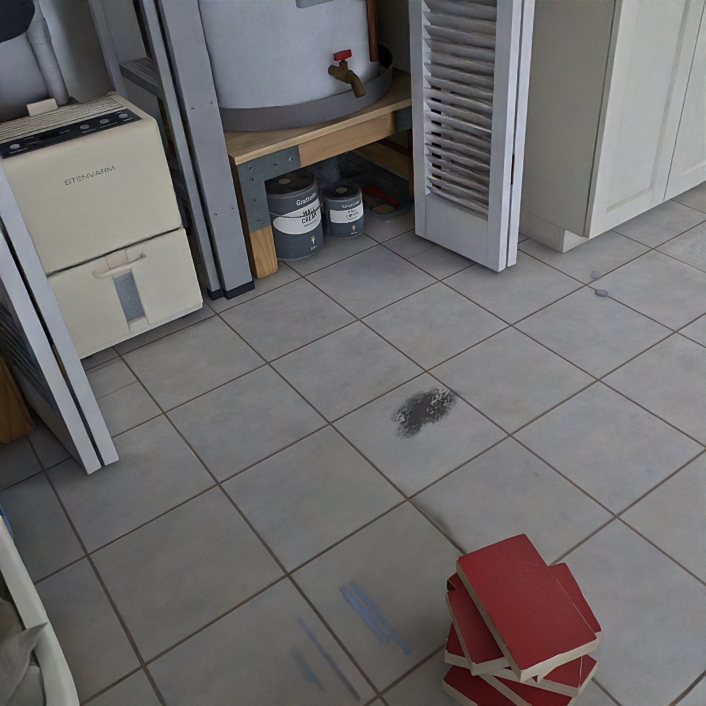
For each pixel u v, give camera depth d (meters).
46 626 0.513
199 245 1.776
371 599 1.166
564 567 1.037
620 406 1.465
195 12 1.481
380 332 1.713
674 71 1.710
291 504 1.329
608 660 1.063
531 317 1.717
